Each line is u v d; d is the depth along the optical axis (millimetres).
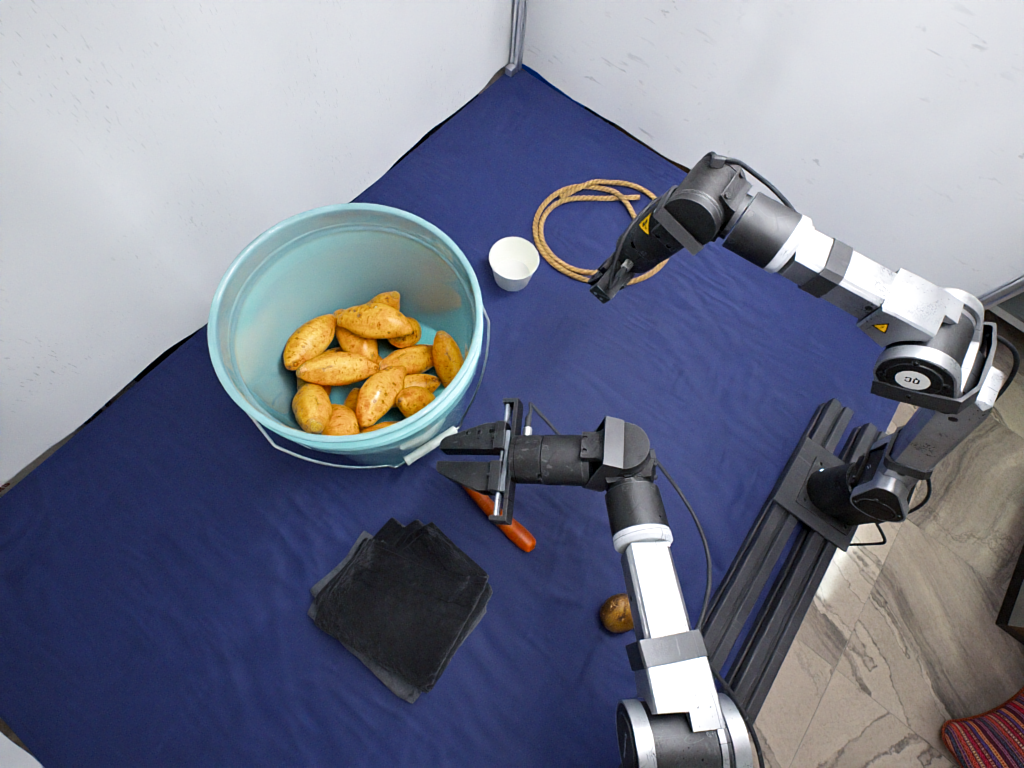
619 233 974
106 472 741
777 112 842
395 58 825
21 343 615
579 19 948
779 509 762
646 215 537
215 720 644
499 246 884
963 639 1604
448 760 649
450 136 1028
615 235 972
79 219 575
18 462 721
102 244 615
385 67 818
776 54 786
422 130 1009
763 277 964
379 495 761
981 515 1759
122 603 683
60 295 621
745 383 879
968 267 838
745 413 859
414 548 700
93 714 636
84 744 625
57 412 715
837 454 845
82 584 687
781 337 919
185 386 797
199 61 580
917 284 439
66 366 684
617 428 522
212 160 670
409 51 844
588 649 708
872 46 702
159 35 531
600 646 711
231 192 726
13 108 468
